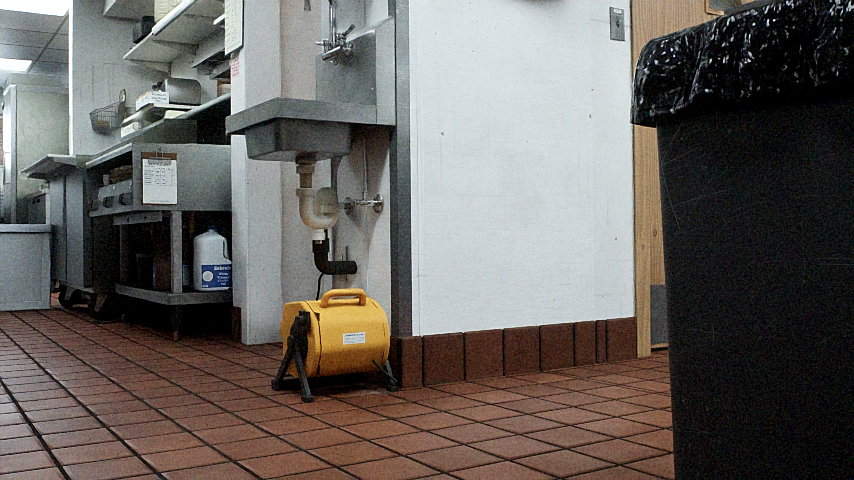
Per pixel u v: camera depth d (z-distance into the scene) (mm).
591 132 2848
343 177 2719
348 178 2689
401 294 2425
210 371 2759
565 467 1564
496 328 2616
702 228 1278
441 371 2490
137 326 4236
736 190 1223
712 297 1267
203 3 4512
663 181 1343
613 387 2387
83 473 1548
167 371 2766
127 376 2666
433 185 2492
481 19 2597
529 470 1548
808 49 1095
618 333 2896
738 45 1186
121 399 2277
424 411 2090
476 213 2578
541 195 2723
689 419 1312
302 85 3698
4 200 8452
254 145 2454
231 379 2596
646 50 1337
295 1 3683
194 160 3641
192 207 3634
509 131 2653
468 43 2568
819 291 1116
